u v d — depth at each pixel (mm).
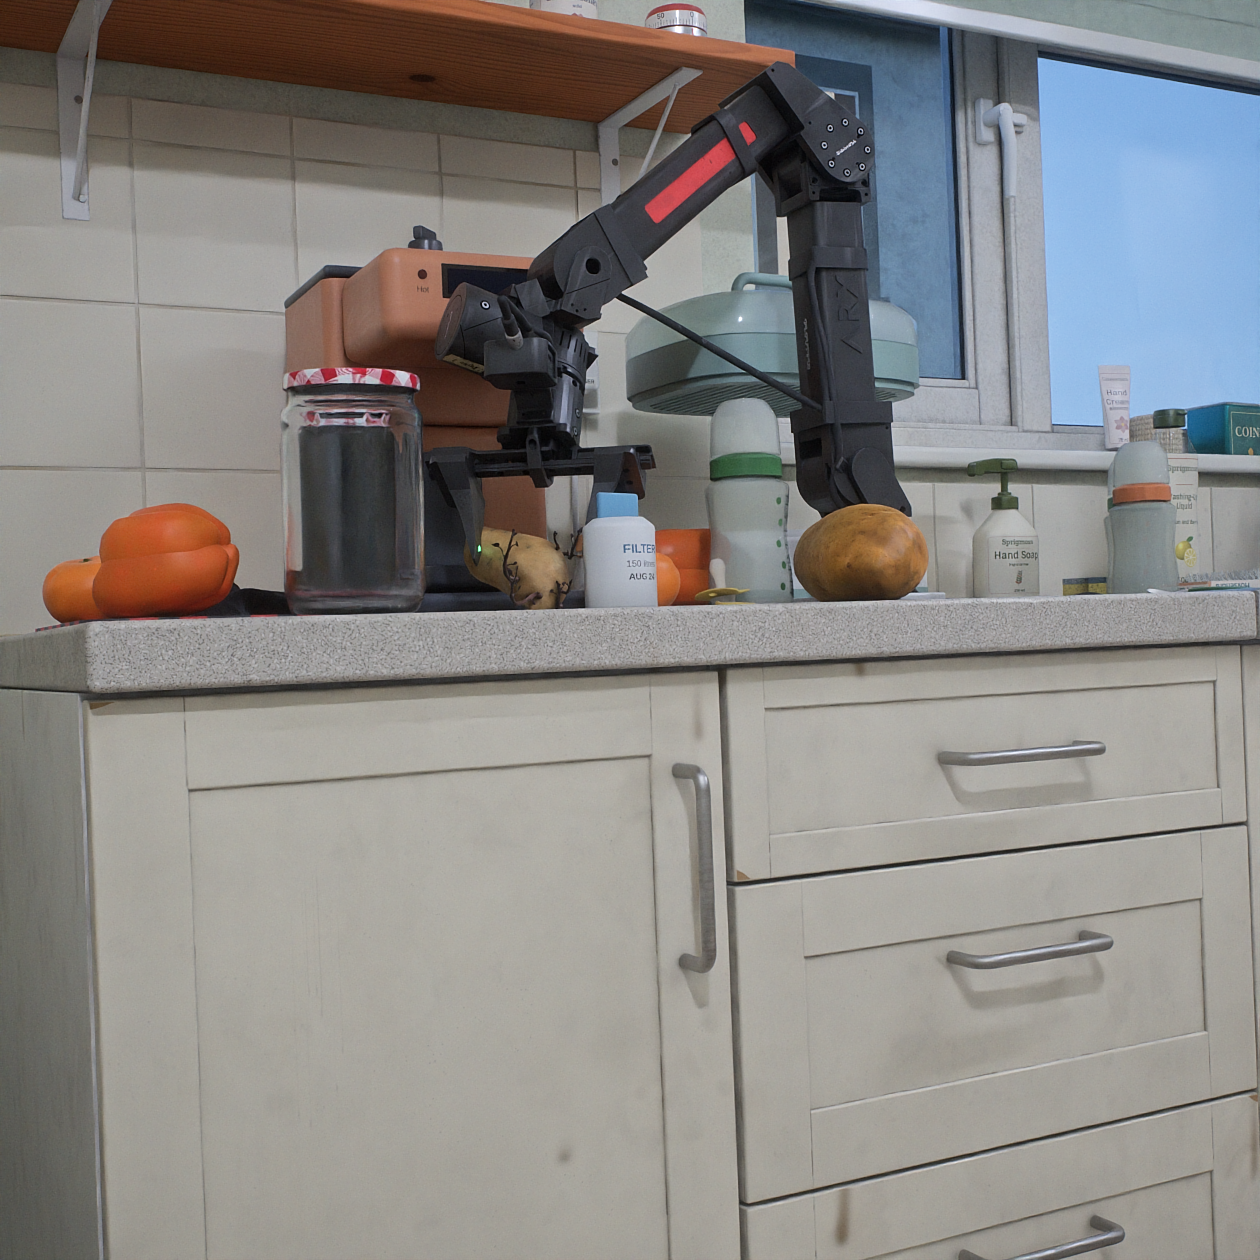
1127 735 1273
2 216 1434
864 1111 1147
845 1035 1144
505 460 1219
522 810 1033
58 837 1007
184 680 916
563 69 1548
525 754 1031
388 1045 988
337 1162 972
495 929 1022
